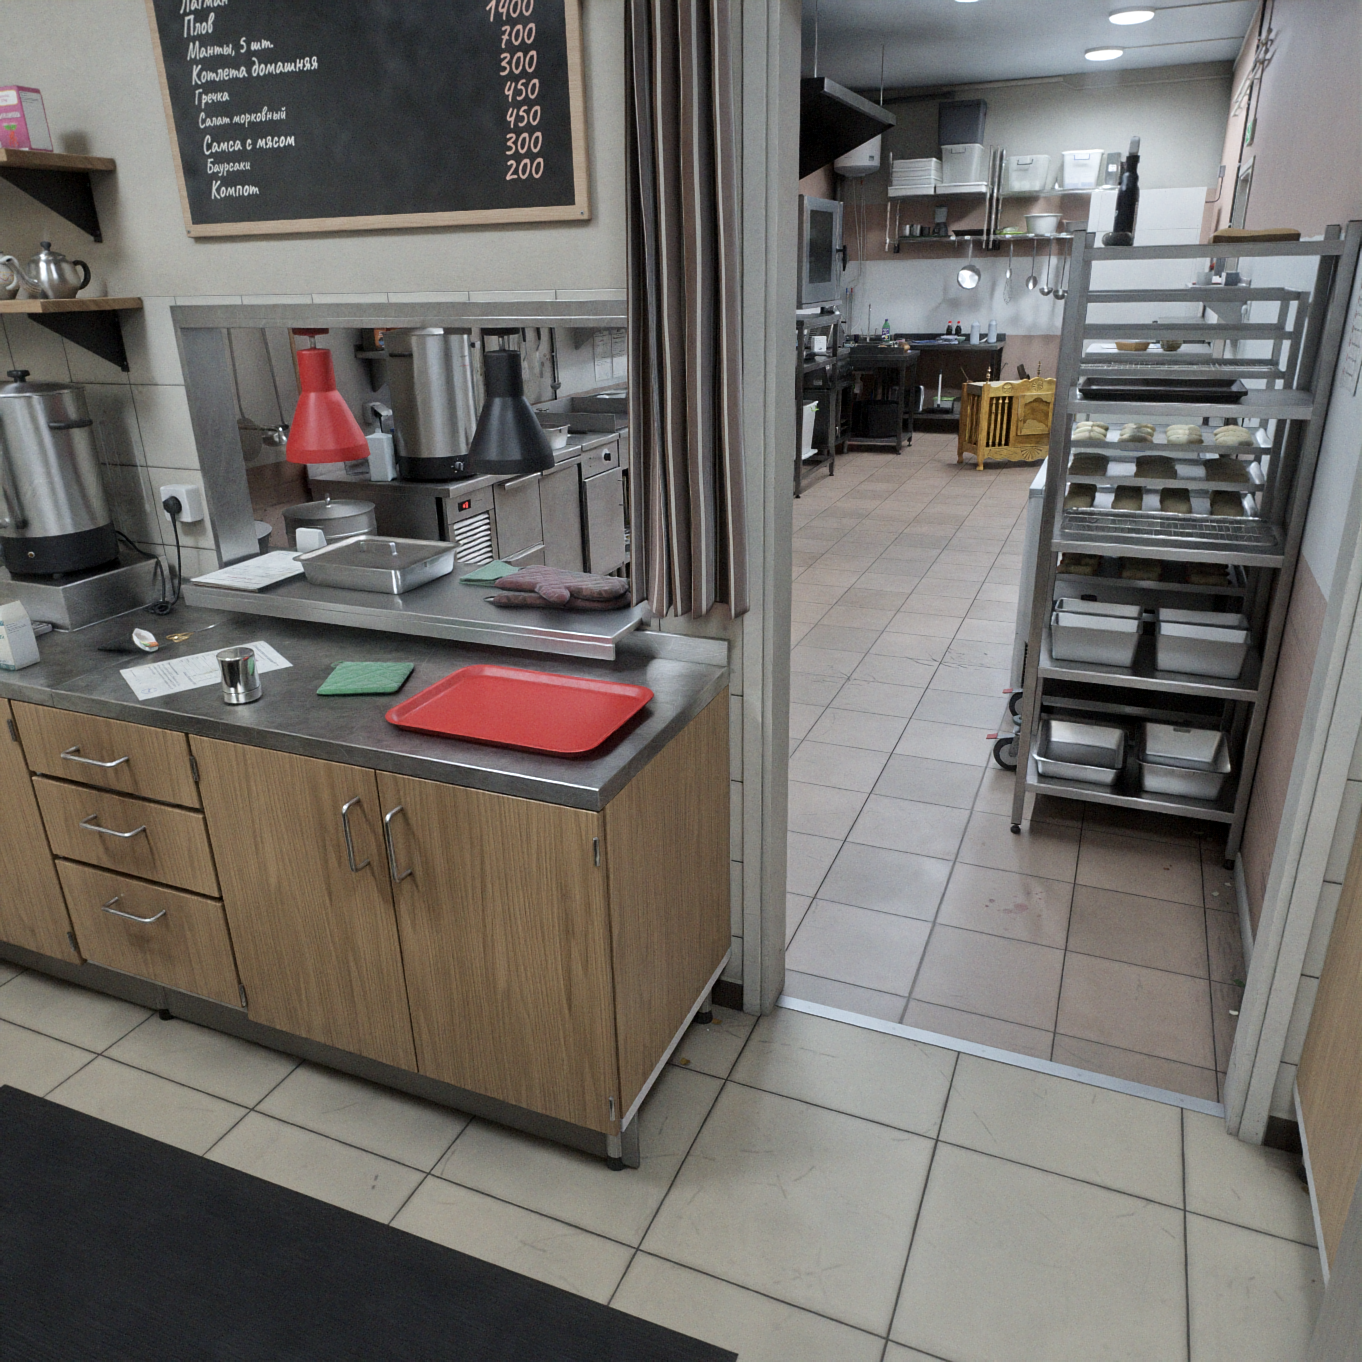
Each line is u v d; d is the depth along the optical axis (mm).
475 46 1897
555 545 4983
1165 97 9496
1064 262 9885
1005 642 4797
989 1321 1722
